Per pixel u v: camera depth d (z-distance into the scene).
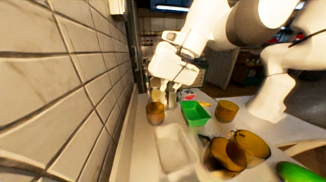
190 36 0.195
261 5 0.102
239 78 2.630
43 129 0.063
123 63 0.376
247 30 0.125
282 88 0.308
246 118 0.397
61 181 0.069
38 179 0.055
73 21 0.106
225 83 2.341
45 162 0.060
